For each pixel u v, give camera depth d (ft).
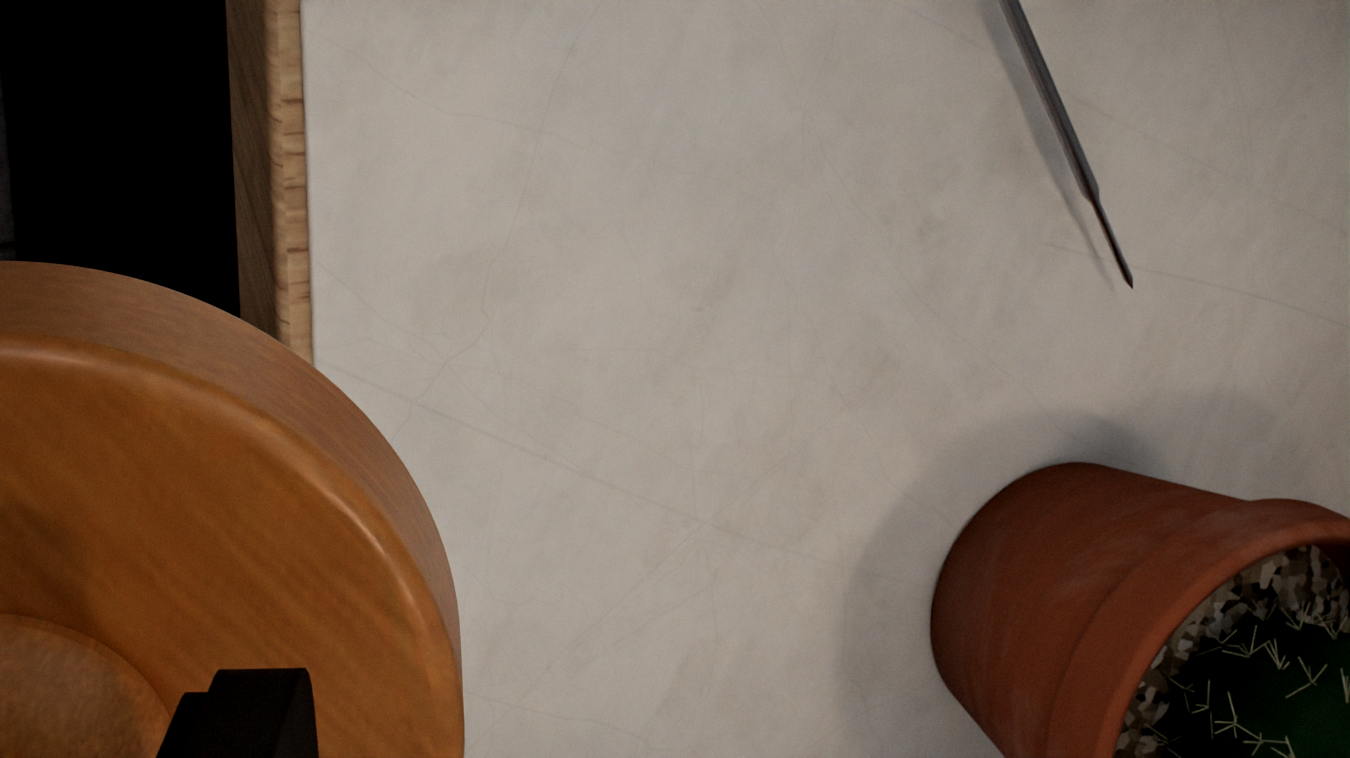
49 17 3.571
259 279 1.338
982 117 1.504
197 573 0.507
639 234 1.407
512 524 1.429
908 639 1.615
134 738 0.504
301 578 0.510
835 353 1.507
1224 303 1.660
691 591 1.511
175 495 0.498
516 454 1.414
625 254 1.407
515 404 1.403
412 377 1.363
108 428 0.490
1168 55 1.563
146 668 0.515
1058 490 1.569
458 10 1.304
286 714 0.422
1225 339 1.671
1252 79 1.606
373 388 1.353
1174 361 1.654
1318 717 1.346
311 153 1.289
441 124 1.321
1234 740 1.387
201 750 0.410
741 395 1.481
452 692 0.528
